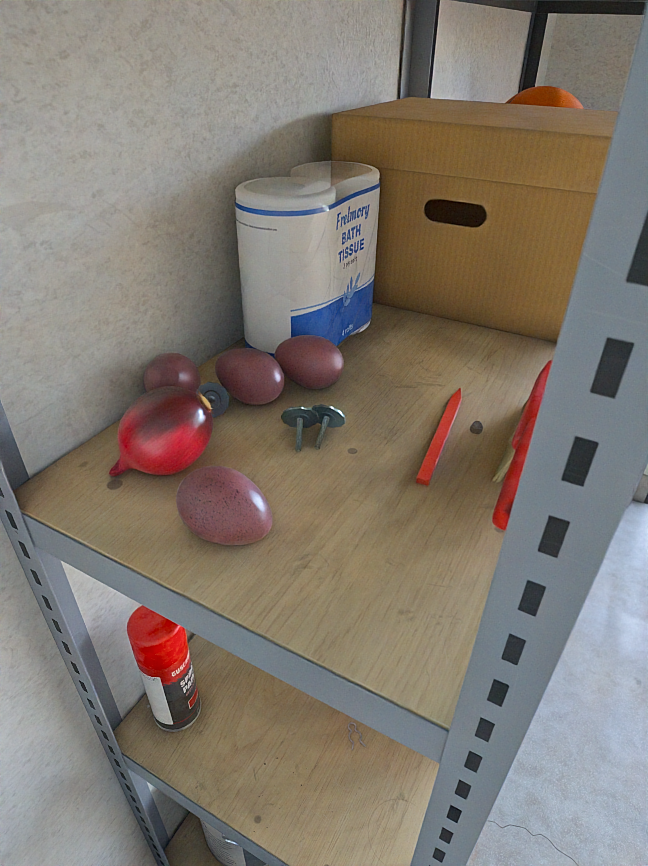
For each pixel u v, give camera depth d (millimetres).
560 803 1556
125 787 817
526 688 280
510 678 282
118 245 545
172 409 483
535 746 1684
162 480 522
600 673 1878
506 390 655
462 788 357
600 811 1539
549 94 1266
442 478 527
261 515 435
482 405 629
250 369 587
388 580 430
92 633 678
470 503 500
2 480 464
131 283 574
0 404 476
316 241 601
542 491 217
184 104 565
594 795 1572
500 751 318
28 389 503
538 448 209
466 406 627
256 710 787
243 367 588
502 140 659
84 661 670
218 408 600
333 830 668
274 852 649
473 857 1452
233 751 742
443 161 702
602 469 201
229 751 742
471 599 416
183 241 622
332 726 770
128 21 481
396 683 362
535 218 688
